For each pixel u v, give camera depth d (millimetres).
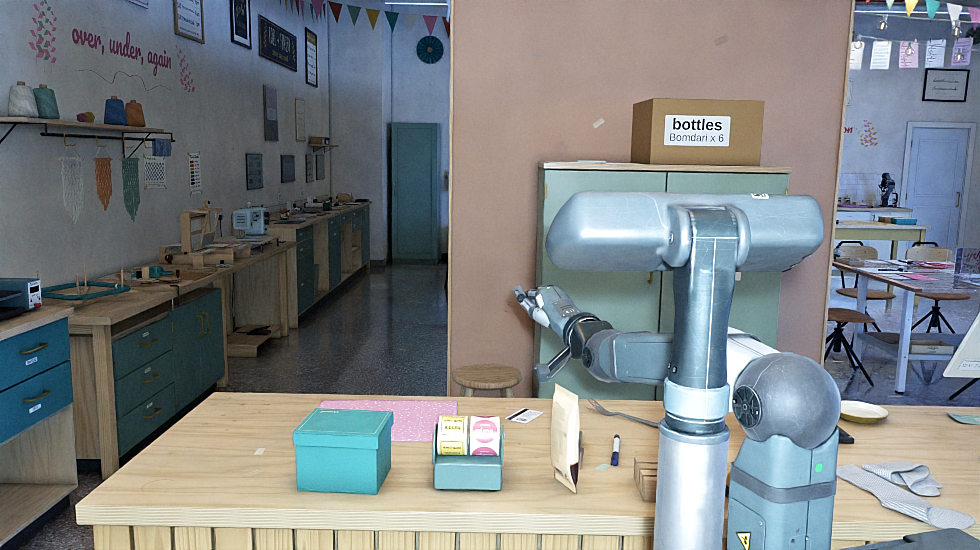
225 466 1387
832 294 8698
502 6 3068
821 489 716
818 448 711
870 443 1560
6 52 3451
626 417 1675
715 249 538
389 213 10701
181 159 5358
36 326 2821
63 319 3024
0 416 2652
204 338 4463
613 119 3134
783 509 706
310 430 1278
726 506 1262
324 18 9534
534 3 3066
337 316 7026
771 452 705
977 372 1470
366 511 1225
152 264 4804
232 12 6247
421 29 10509
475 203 3192
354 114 9889
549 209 2749
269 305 6482
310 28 8855
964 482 1375
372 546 1250
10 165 3494
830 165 3156
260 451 1459
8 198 3484
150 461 1403
